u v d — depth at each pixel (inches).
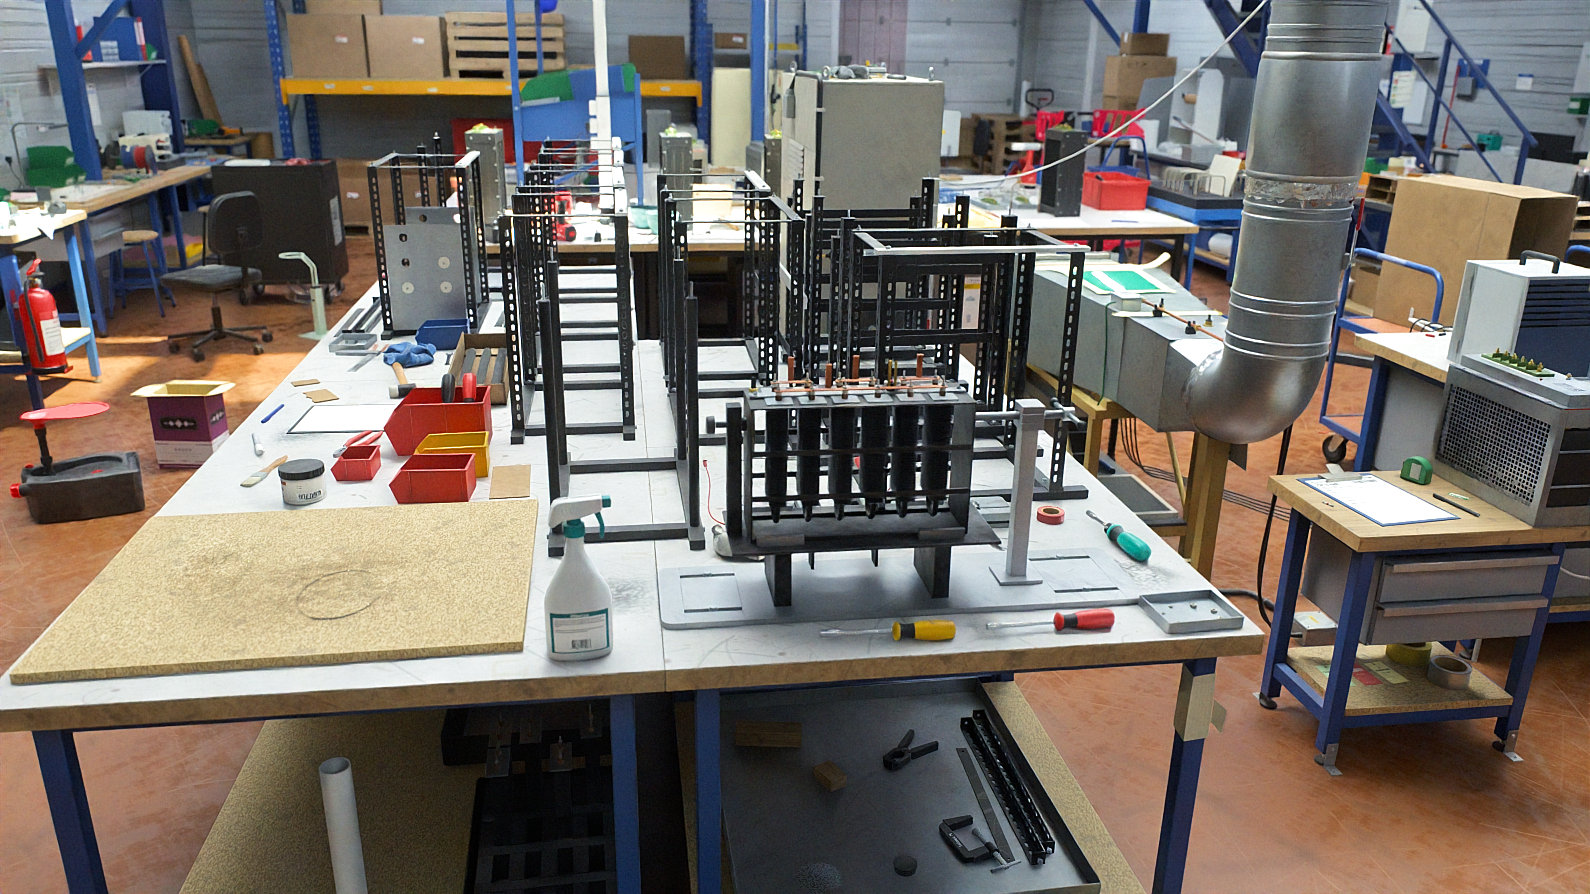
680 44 420.45
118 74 362.49
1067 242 410.88
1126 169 313.37
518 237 123.54
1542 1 463.92
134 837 108.00
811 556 84.70
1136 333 149.93
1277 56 117.37
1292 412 128.65
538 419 118.90
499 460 107.36
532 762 95.82
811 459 77.94
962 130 609.79
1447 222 185.41
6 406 229.93
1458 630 117.33
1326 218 119.66
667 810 112.75
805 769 107.75
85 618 76.18
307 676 71.05
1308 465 207.25
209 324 295.83
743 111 341.52
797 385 111.33
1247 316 125.76
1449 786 118.00
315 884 92.64
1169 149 395.08
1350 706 119.48
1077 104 560.01
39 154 299.05
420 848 96.89
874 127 159.54
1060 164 254.83
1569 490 112.42
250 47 433.80
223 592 79.94
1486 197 178.34
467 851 96.60
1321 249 120.72
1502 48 485.63
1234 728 127.48
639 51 419.36
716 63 458.55
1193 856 107.36
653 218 226.36
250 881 92.87
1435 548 114.16
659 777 117.75
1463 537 111.60
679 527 91.29
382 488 100.42
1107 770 119.84
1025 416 79.39
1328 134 116.37
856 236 101.44
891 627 77.90
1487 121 495.41
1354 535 110.84
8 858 105.06
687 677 72.74
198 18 428.24
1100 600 81.04
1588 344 135.64
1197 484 164.59
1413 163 311.70
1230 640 77.50
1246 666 140.19
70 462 182.72
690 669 72.59
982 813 101.95
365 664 72.48
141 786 115.28
